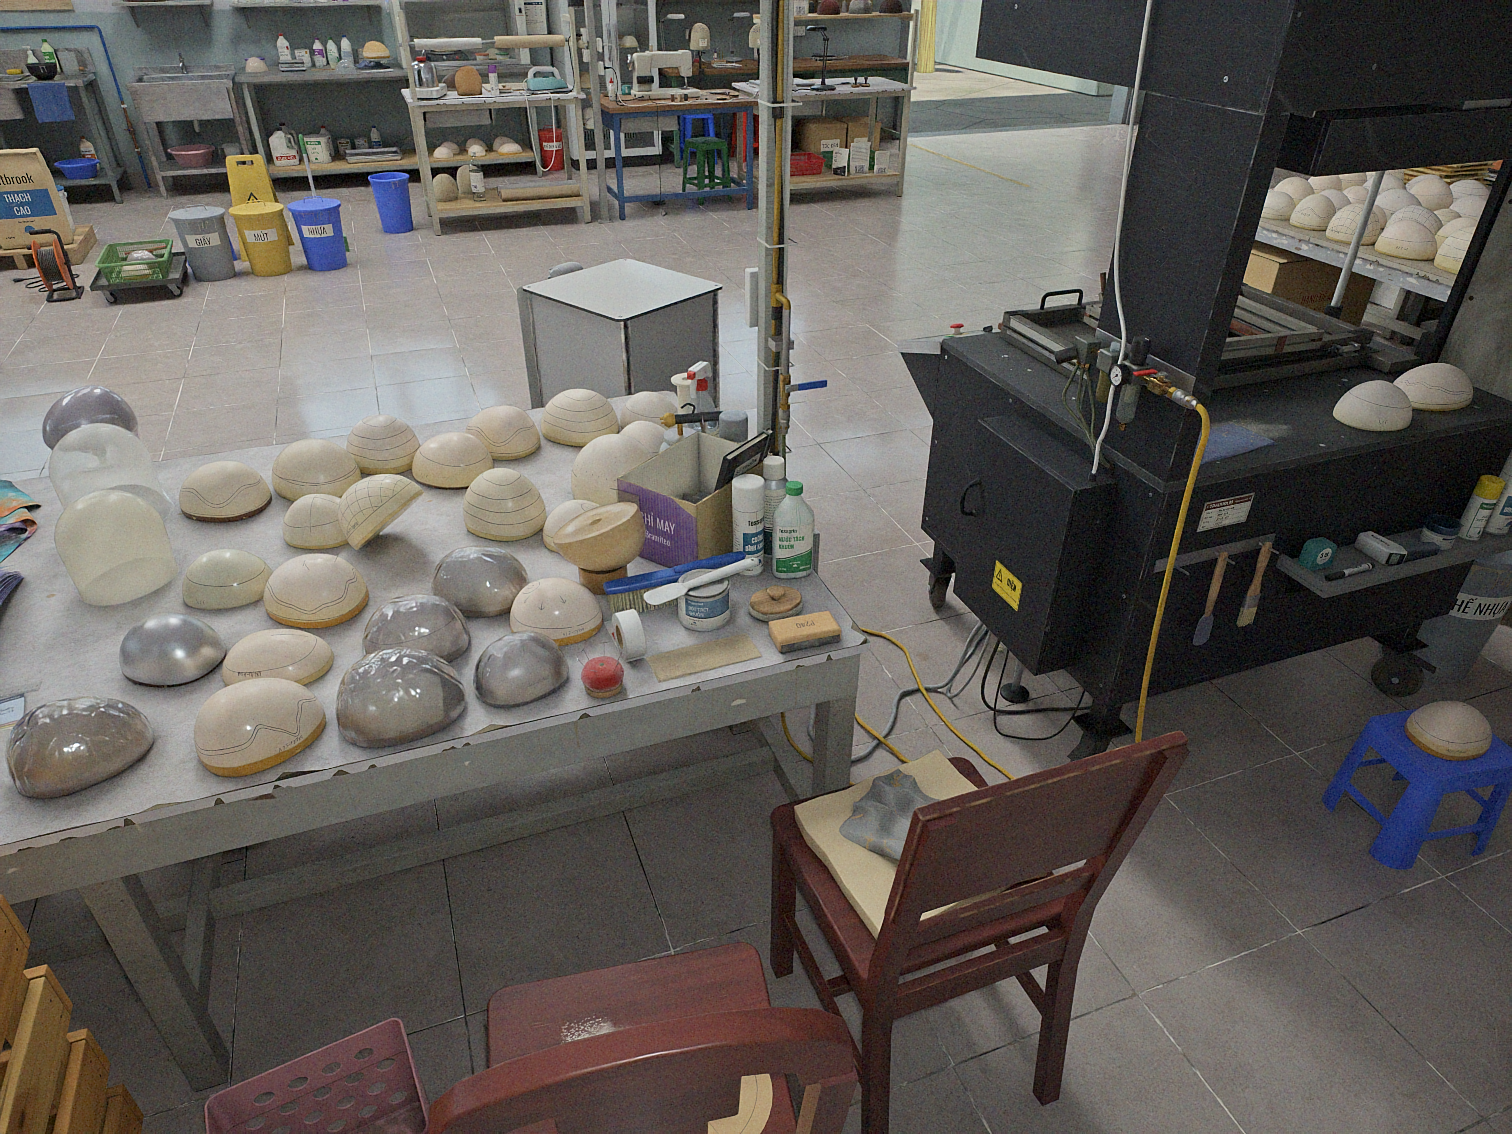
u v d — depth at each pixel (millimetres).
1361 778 2477
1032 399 2301
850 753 1946
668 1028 815
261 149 7615
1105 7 1850
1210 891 2183
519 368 4768
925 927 1393
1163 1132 1744
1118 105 10904
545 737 1646
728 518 1975
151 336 5115
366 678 1531
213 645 1708
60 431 2421
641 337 2837
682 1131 946
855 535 3462
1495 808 2200
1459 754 2136
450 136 8645
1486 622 2658
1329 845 2294
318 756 1533
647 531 1974
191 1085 1779
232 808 1500
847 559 3329
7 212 5964
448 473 2244
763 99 1796
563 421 2437
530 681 1626
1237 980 1997
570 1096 812
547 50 8457
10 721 1592
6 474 3819
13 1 7169
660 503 1914
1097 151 9562
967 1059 1856
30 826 1411
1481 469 2301
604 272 3109
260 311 5456
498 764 1640
